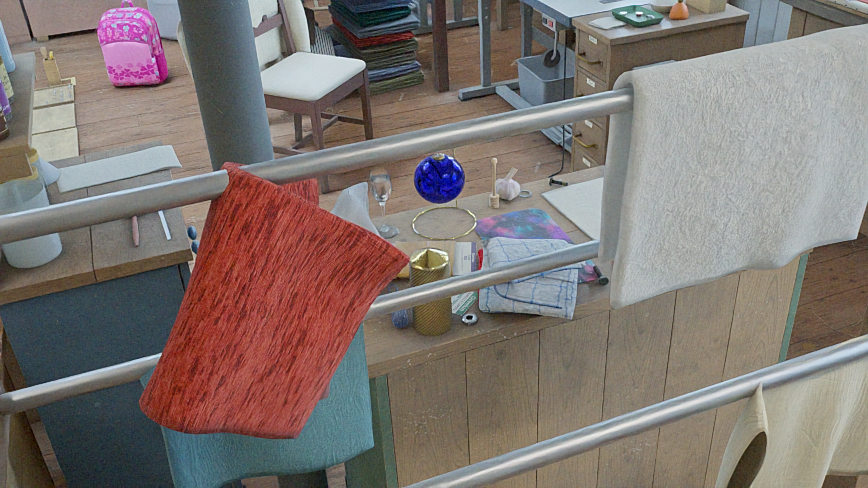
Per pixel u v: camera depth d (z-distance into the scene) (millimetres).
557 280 1460
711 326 1622
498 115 851
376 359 1368
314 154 795
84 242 1723
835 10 2804
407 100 4603
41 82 5106
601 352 1544
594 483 1728
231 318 788
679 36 3088
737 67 906
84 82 5072
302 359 857
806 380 984
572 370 1539
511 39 5368
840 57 949
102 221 744
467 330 1420
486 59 4493
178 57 5373
